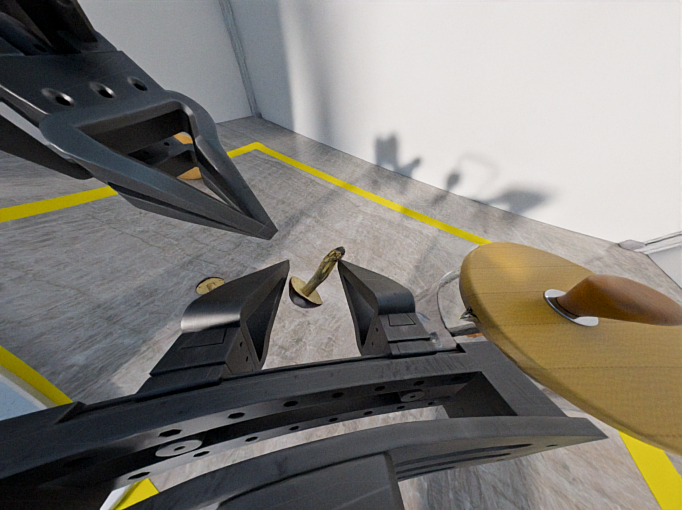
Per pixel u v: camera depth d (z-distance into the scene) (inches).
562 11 13.23
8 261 10.67
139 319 9.51
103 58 2.84
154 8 18.25
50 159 4.28
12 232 11.66
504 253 5.16
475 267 4.66
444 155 20.46
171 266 11.45
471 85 16.35
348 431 7.92
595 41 13.43
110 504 6.35
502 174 19.36
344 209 17.67
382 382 2.13
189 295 10.49
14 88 2.42
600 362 3.60
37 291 9.91
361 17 16.97
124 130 2.92
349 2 16.84
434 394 2.86
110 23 16.86
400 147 22.00
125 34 17.49
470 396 2.54
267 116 28.50
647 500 8.62
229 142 22.56
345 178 21.47
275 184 18.61
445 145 19.81
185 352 2.20
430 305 6.02
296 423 2.44
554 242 18.68
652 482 8.96
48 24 2.66
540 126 16.27
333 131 24.74
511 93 15.76
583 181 17.50
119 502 6.55
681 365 3.82
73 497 2.00
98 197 14.06
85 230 12.27
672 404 3.38
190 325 2.41
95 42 2.83
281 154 22.80
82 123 2.61
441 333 5.42
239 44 23.54
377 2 16.08
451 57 15.91
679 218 17.23
